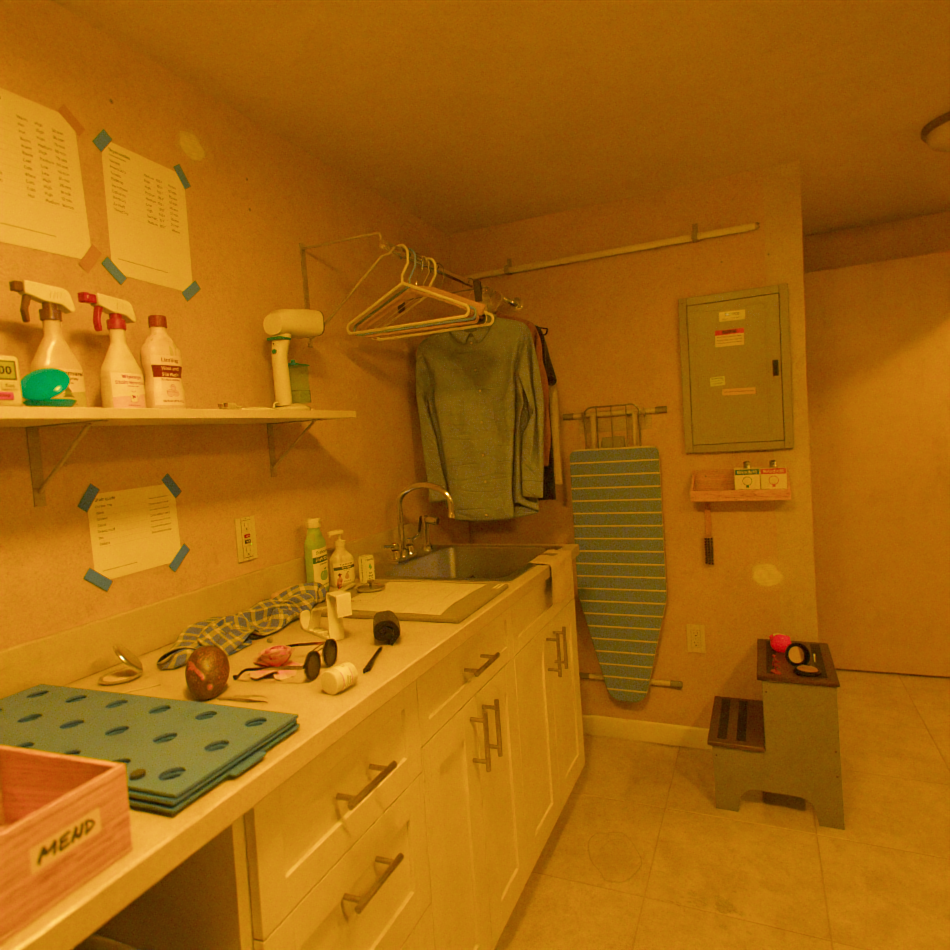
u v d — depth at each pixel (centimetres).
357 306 228.4
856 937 172.6
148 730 97.8
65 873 66.1
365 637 144.0
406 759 127.3
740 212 251.2
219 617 151.1
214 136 171.4
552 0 142.6
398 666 124.2
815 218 316.6
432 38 152.7
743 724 238.3
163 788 80.6
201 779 82.3
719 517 262.4
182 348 158.6
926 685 320.6
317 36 149.3
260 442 181.5
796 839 211.7
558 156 222.1
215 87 167.4
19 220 125.5
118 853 71.3
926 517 324.2
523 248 285.7
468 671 151.9
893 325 323.3
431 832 135.2
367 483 229.5
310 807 102.0
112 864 70.7
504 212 273.8
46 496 127.7
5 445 121.5
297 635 149.3
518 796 181.0
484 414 244.3
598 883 196.8
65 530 130.8
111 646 136.7
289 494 191.7
